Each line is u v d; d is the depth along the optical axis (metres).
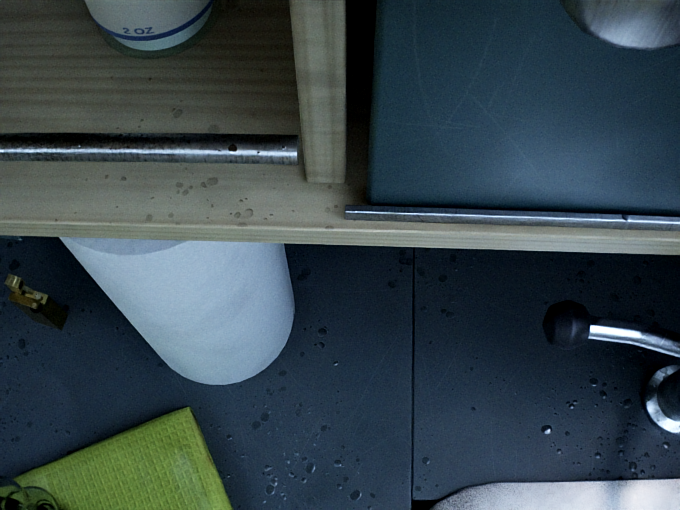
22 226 0.237
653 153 0.196
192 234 0.239
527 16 0.149
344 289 0.540
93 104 0.249
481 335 0.528
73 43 0.259
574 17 0.107
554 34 0.153
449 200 0.226
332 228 0.233
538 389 0.514
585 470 0.493
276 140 0.200
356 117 0.247
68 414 0.506
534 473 0.493
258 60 0.255
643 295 0.538
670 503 0.480
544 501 0.482
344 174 0.233
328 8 0.162
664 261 0.548
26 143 0.200
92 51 0.257
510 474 0.493
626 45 0.111
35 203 0.236
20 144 0.200
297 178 0.239
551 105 0.178
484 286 0.541
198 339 0.411
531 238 0.234
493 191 0.220
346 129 0.215
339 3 0.160
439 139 0.195
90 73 0.254
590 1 0.102
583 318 0.380
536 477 0.492
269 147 0.199
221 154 0.200
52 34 0.260
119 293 0.352
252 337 0.447
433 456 0.497
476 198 0.225
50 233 0.241
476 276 0.543
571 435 0.502
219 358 0.453
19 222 0.234
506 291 0.539
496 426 0.505
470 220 0.230
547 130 0.188
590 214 0.228
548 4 0.145
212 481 0.474
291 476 0.493
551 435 0.502
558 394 0.512
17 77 0.254
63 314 0.524
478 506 0.481
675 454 0.496
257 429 0.504
